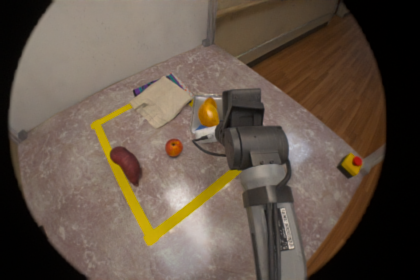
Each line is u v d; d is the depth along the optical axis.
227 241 0.489
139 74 0.920
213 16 0.918
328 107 1.706
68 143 0.680
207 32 1.020
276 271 0.120
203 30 1.010
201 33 1.018
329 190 0.562
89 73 0.757
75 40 0.621
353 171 0.545
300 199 0.551
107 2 0.595
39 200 0.539
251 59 1.941
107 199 0.558
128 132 0.711
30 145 0.672
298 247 0.140
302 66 2.094
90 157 0.646
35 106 0.674
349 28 2.939
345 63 2.178
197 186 0.585
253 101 0.246
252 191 0.174
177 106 0.747
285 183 0.167
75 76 0.719
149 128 0.721
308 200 0.548
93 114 0.767
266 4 1.416
